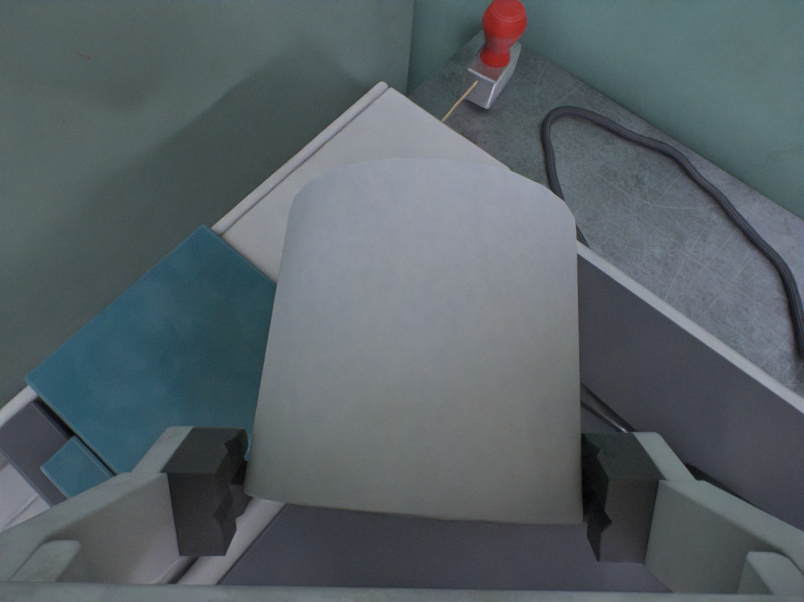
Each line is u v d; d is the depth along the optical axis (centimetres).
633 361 26.4
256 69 35.4
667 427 25.3
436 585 22.1
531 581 22.4
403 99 31.1
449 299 8.8
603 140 43.5
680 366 26.5
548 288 9.6
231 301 25.1
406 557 22.5
